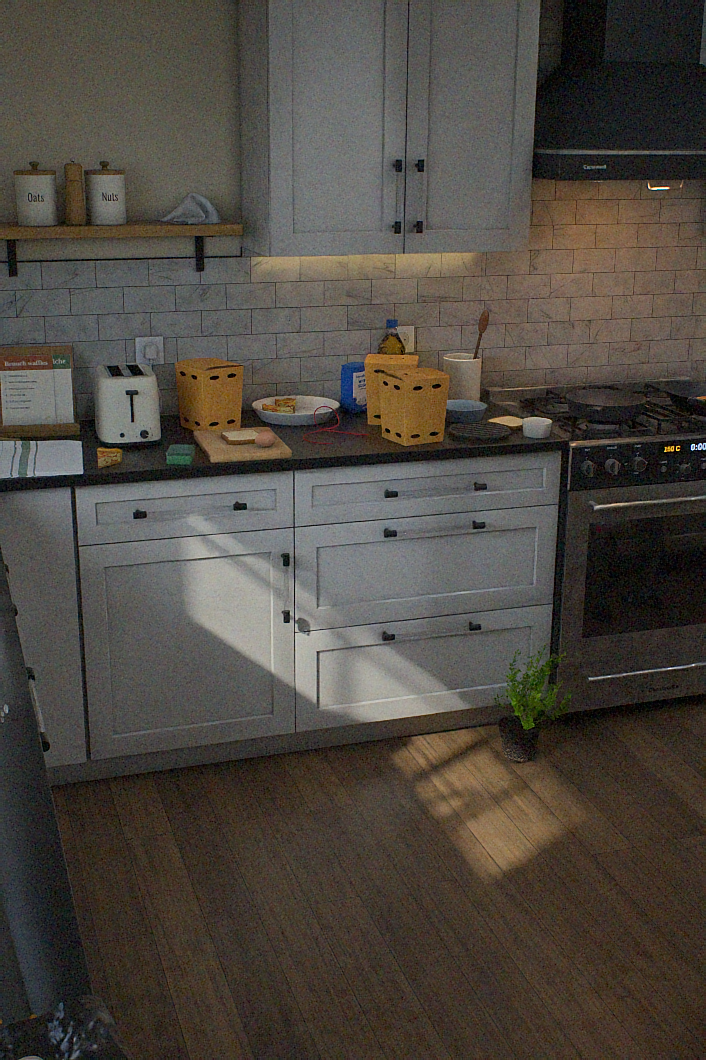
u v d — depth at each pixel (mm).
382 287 4083
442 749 3888
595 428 3907
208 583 3545
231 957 2920
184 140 3776
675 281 4399
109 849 3343
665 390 4413
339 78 3522
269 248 3609
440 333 4188
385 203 3655
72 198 3571
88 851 3333
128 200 3776
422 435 3656
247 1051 2628
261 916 3070
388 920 3060
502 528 3772
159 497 3425
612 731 4012
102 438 3596
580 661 3953
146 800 3583
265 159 3563
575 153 3629
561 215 4201
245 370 4023
